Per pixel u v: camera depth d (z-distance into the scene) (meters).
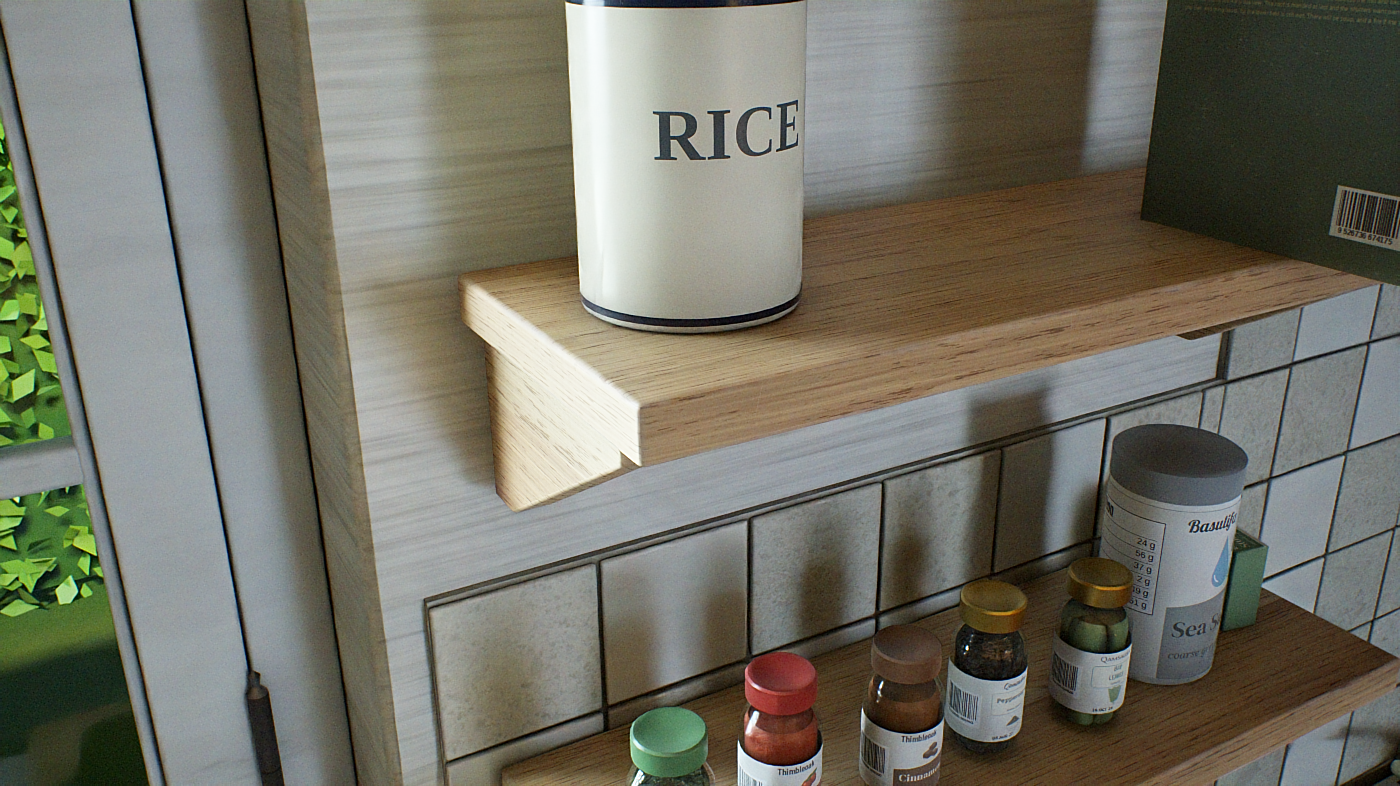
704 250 0.488
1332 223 0.576
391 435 0.617
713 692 0.771
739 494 0.744
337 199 0.566
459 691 0.675
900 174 0.727
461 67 0.575
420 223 0.589
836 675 0.783
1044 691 0.765
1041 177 0.786
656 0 0.452
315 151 0.556
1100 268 0.586
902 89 0.708
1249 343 0.937
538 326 0.514
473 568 0.667
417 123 0.573
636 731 0.575
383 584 0.642
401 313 0.599
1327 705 0.761
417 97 0.569
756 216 0.490
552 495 0.565
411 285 0.597
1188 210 0.646
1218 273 0.576
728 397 0.450
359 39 0.548
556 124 0.608
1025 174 0.778
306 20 0.535
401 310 0.599
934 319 0.517
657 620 0.730
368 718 0.710
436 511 0.644
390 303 0.595
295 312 0.663
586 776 0.695
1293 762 1.192
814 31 0.666
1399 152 0.541
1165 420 0.915
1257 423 0.977
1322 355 1.001
